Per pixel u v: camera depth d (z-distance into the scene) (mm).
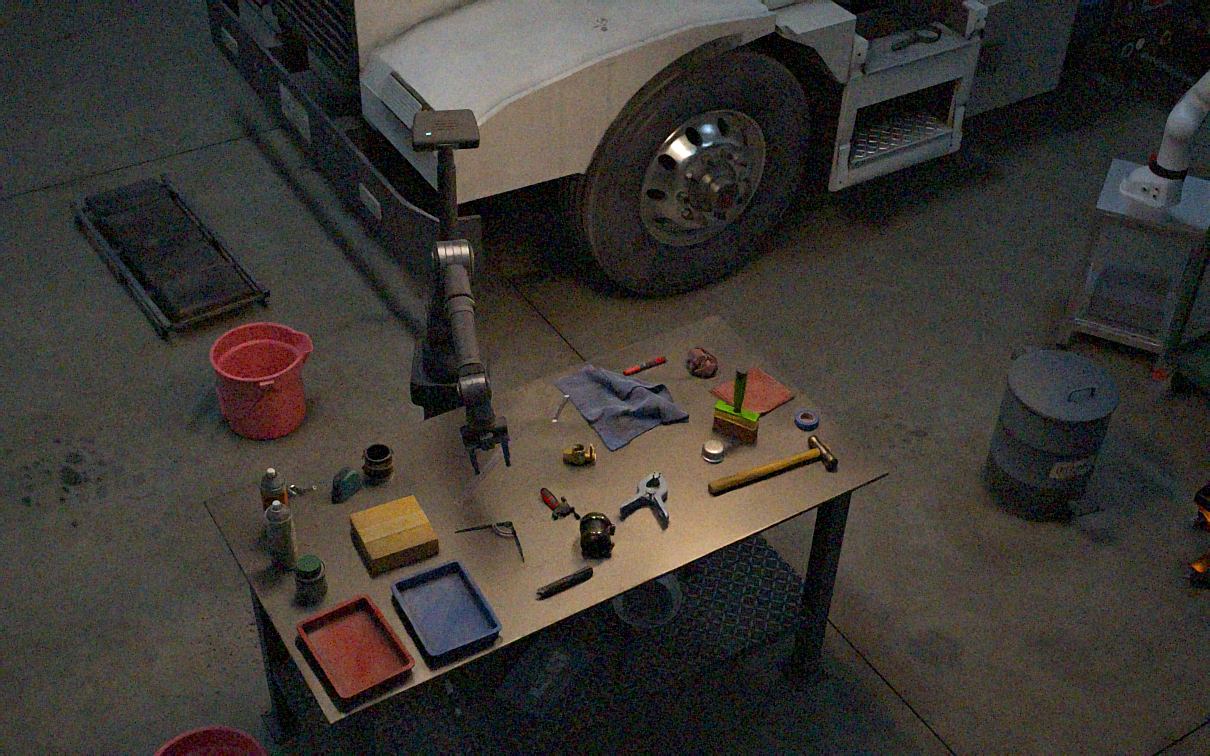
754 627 4147
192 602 4540
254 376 5268
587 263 6030
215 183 6407
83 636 4421
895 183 6597
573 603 3456
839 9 5463
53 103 6901
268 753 4118
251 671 4340
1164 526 4945
